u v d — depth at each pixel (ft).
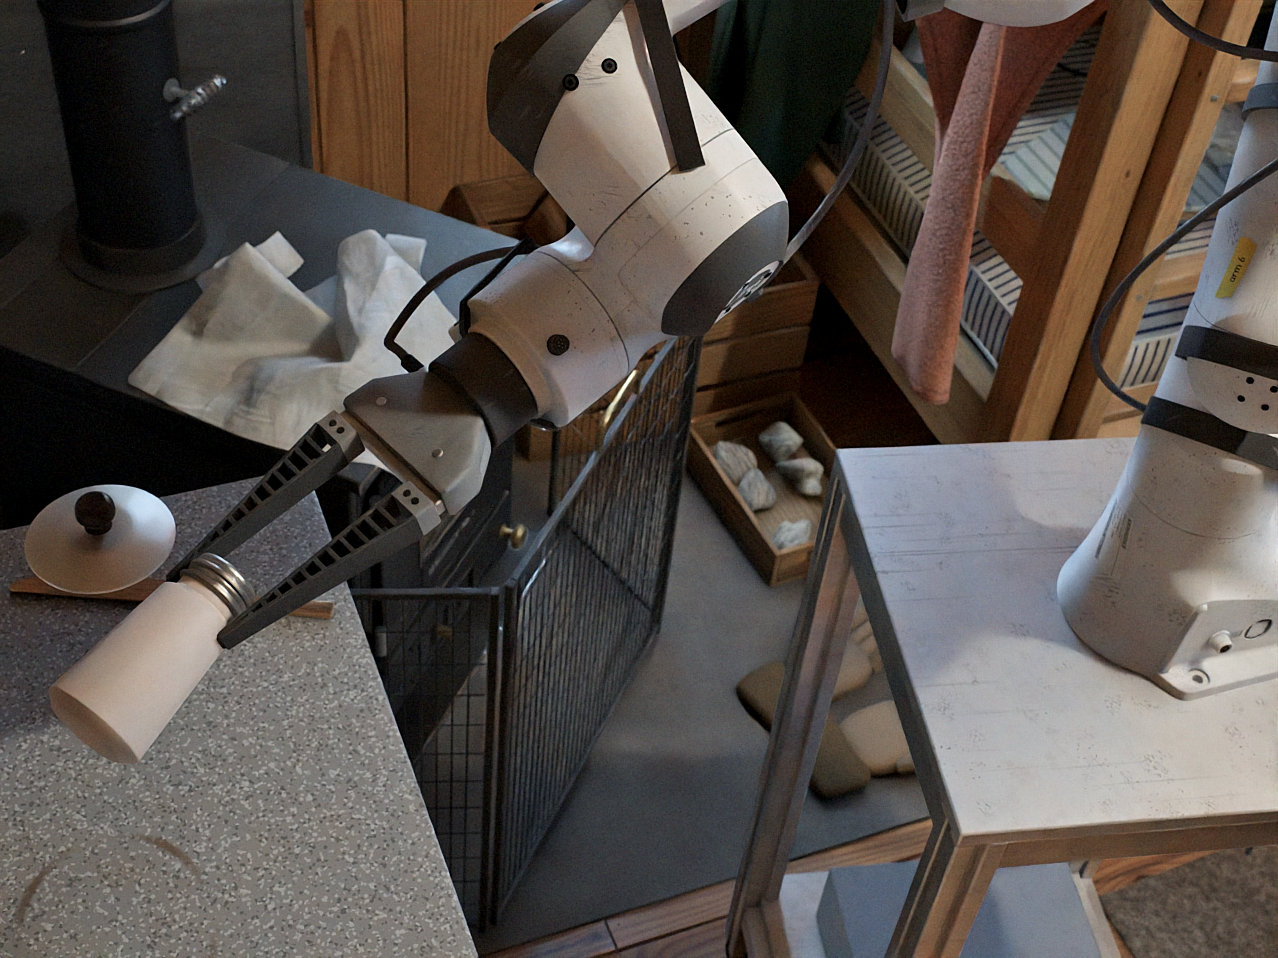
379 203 6.495
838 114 8.128
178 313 5.941
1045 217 6.641
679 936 6.663
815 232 8.673
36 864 3.379
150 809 3.490
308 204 6.455
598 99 2.724
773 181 2.818
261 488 2.949
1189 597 4.076
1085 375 7.004
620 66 2.734
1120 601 4.205
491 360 2.948
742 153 2.787
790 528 8.135
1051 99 8.720
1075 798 3.970
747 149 2.814
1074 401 7.118
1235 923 6.880
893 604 4.364
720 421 8.792
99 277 6.017
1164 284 6.673
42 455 6.167
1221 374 3.409
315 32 7.863
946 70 6.855
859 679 7.529
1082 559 4.343
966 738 4.072
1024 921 5.890
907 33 9.205
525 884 6.756
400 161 8.536
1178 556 4.039
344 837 3.478
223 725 3.654
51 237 6.190
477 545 6.906
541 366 2.943
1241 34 5.843
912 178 8.182
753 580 8.026
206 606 2.766
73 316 5.886
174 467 5.866
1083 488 4.731
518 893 6.724
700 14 2.863
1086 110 6.252
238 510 2.925
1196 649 4.214
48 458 6.163
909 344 7.230
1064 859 4.033
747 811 7.087
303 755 3.615
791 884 6.304
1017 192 6.916
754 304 8.279
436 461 2.893
